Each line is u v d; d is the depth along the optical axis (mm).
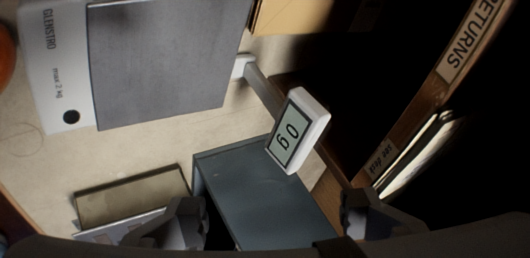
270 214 429
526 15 180
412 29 447
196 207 122
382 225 110
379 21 389
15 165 279
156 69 261
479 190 369
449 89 199
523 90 335
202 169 452
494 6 146
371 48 490
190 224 119
